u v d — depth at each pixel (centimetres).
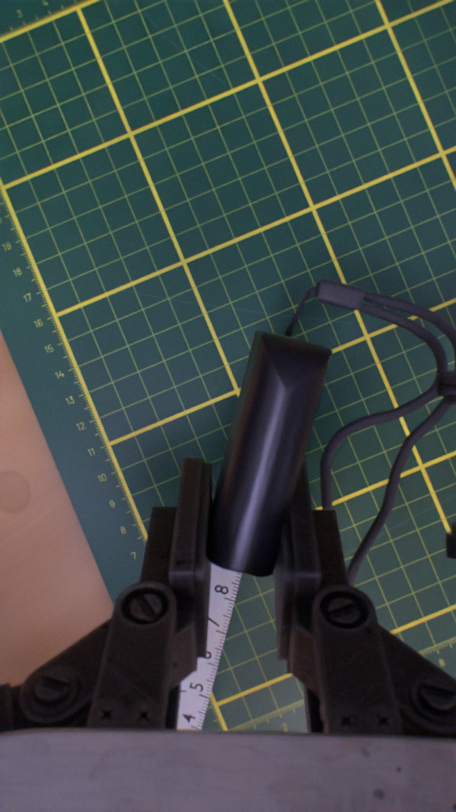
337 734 10.1
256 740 9.7
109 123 23.5
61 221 23.5
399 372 23.2
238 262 23.4
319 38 23.4
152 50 23.5
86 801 8.8
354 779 9.1
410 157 23.3
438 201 23.3
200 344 23.3
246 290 23.3
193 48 23.5
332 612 12.6
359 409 23.2
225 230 23.4
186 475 15.5
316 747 9.6
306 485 15.2
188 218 23.4
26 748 9.6
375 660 11.6
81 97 23.5
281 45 23.4
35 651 23.6
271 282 23.3
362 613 12.7
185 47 23.5
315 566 13.1
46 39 23.6
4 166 23.5
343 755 9.5
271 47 23.4
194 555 13.4
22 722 11.6
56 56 23.6
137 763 9.3
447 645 23.1
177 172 23.4
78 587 23.6
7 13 23.6
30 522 23.7
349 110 23.4
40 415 23.4
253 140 23.4
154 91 23.5
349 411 23.2
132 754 9.5
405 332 23.2
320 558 14.4
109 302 23.4
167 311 23.4
